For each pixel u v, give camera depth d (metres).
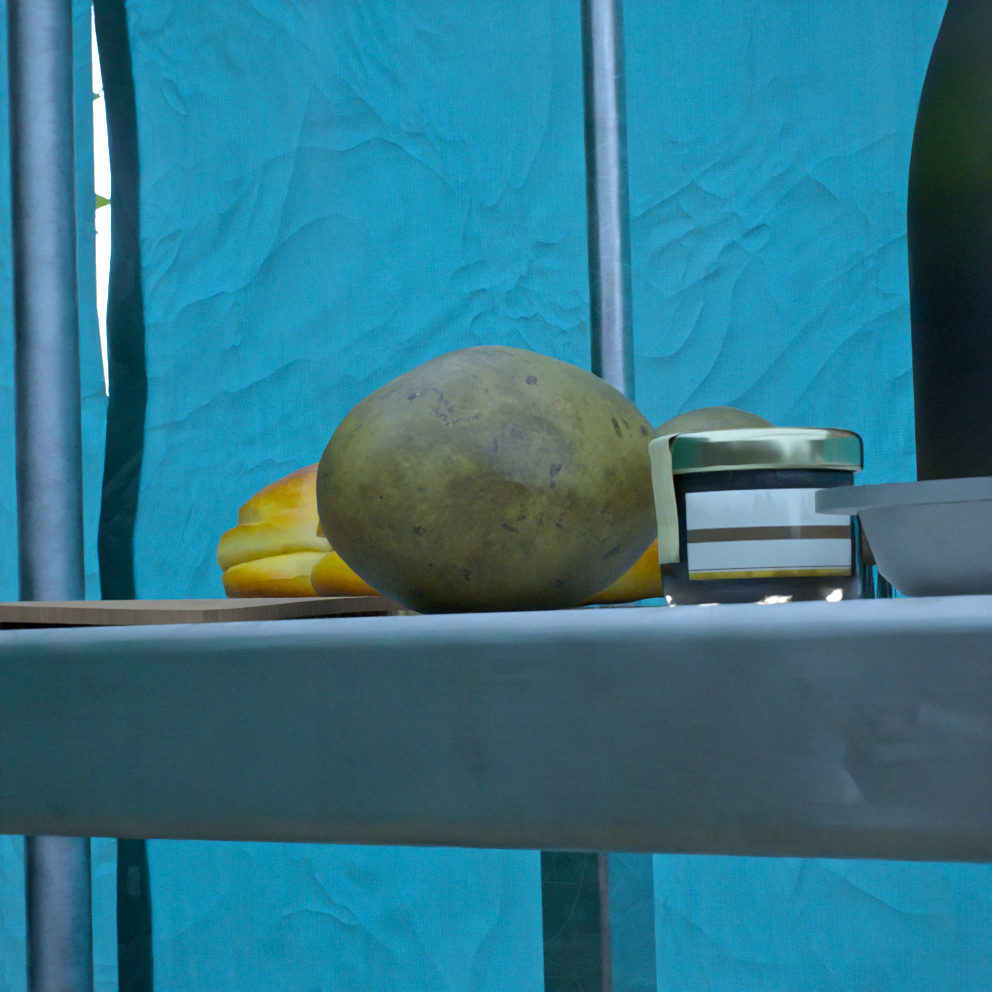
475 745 0.491
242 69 1.827
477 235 1.695
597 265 1.214
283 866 1.784
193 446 1.841
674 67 1.633
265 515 0.944
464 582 0.732
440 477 0.723
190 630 0.537
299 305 1.784
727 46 1.610
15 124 1.849
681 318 1.623
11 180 1.854
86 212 1.903
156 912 1.856
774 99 1.575
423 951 1.721
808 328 1.561
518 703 0.485
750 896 1.583
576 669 0.478
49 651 0.558
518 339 1.682
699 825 0.462
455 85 1.706
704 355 1.614
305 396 1.778
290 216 1.800
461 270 1.705
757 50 1.589
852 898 1.541
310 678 0.515
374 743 0.505
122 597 1.868
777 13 1.578
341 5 1.778
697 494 0.620
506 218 1.684
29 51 1.846
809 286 1.560
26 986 1.928
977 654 0.431
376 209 1.751
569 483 0.730
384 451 0.726
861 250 1.536
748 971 1.585
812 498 0.616
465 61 1.702
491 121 1.692
